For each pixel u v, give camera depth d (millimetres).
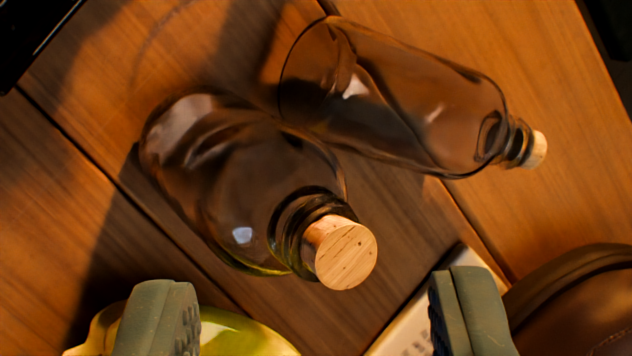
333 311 300
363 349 313
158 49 239
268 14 251
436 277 142
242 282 278
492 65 298
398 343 312
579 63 317
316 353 303
